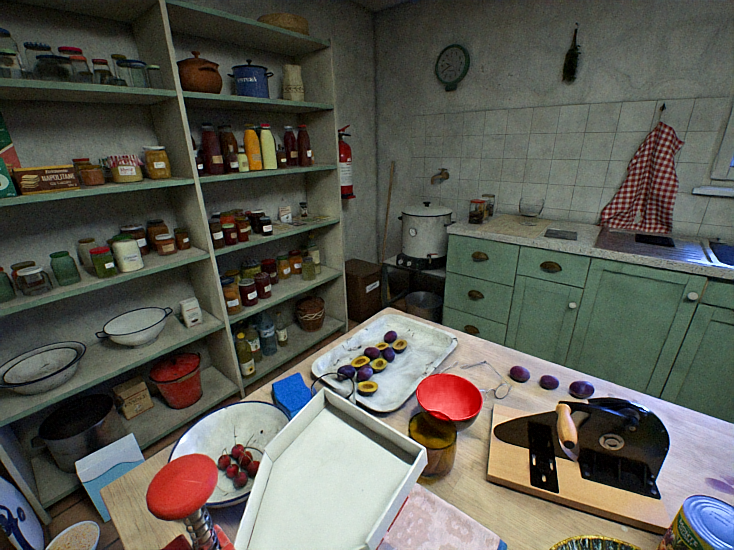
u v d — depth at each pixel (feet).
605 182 5.986
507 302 6.084
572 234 5.544
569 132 6.102
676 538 1.183
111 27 4.205
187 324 5.226
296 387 2.230
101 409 4.502
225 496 1.578
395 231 9.511
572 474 1.605
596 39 5.456
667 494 1.545
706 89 4.814
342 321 8.062
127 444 4.049
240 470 1.737
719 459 1.701
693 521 1.137
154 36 4.037
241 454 1.755
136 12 4.004
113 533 3.894
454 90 7.240
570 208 6.486
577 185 6.288
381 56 8.087
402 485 1.019
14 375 3.924
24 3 3.538
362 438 1.280
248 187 6.322
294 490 1.152
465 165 7.578
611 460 1.593
